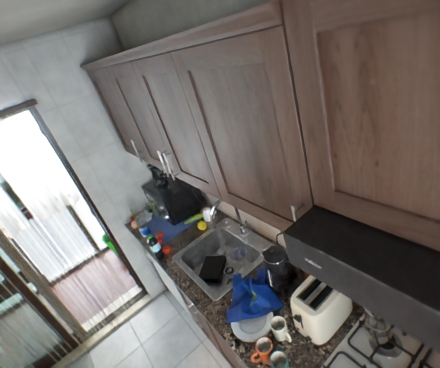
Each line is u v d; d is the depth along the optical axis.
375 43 0.480
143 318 2.729
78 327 2.473
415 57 0.445
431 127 0.477
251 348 1.290
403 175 0.559
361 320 1.254
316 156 0.704
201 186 1.415
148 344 2.478
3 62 1.799
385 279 0.559
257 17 0.615
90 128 2.185
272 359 1.169
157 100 1.329
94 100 2.156
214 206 1.734
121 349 2.511
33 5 1.115
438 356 1.066
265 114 0.786
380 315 0.606
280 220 0.989
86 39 2.034
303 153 0.736
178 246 2.054
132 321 2.735
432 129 0.477
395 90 0.492
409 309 0.530
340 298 1.194
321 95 0.604
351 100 0.565
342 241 0.671
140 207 2.581
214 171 1.209
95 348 2.594
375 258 0.606
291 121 0.711
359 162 0.624
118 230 2.508
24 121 2.925
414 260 0.577
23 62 1.857
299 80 0.630
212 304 1.549
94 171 2.275
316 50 0.562
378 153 0.577
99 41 2.085
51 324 2.451
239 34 0.730
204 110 1.036
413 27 0.428
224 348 1.848
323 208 0.789
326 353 1.186
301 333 1.268
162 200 2.156
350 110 0.578
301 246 0.715
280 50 0.629
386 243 0.631
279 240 1.772
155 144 1.681
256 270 1.665
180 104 1.145
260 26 0.637
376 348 1.107
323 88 0.601
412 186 0.555
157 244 1.939
